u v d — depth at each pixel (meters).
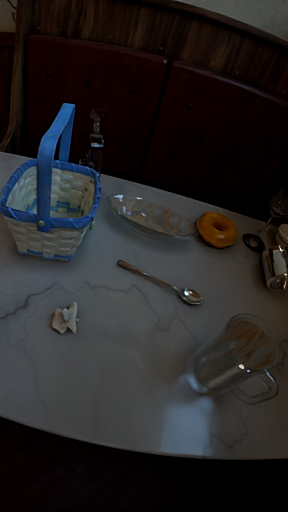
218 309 0.447
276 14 0.606
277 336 0.431
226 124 0.815
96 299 0.406
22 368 0.301
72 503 0.359
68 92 0.804
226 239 0.535
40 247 0.394
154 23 0.652
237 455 0.275
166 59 0.698
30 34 0.695
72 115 0.408
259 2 0.591
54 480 0.382
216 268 0.519
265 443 0.290
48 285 0.401
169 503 0.391
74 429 0.265
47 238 0.372
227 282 0.499
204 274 0.499
